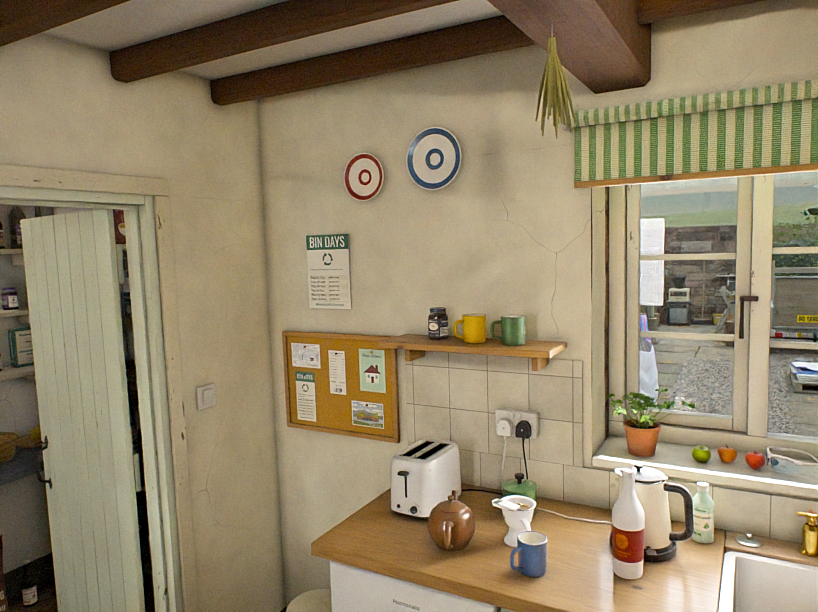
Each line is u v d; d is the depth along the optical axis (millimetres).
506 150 2067
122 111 2027
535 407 2101
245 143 2515
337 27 1598
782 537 1775
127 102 2042
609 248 2176
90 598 2572
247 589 2583
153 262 2141
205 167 2333
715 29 1731
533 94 2004
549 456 2095
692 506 1664
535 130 2012
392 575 1714
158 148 2152
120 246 2175
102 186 1952
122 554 2330
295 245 2548
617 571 1613
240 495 2530
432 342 2102
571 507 2039
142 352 2175
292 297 2589
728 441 2053
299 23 1604
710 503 1758
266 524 2673
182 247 2250
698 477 1867
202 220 2330
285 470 2715
